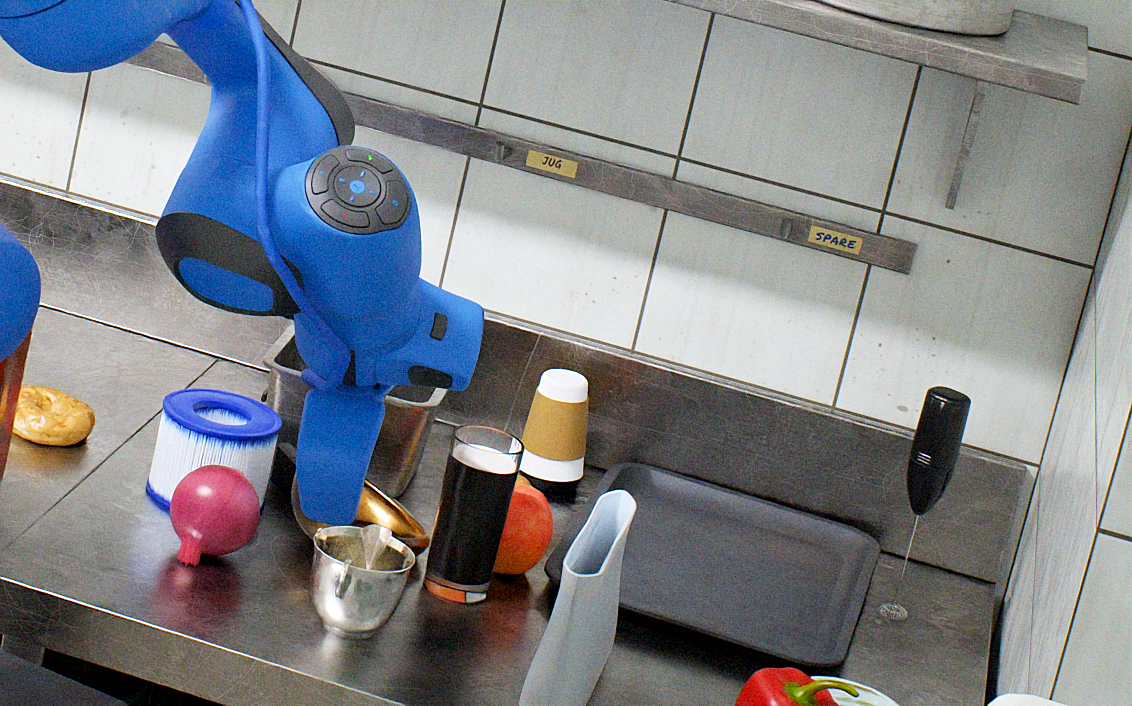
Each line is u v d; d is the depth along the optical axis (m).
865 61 2.615
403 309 1.888
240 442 2.390
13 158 2.855
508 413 2.738
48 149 2.843
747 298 2.677
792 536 2.644
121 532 2.334
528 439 2.635
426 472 2.617
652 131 2.677
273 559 2.345
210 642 2.160
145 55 2.787
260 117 1.833
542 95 2.700
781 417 2.668
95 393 2.640
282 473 2.493
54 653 2.254
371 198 1.817
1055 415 2.604
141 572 2.264
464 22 2.710
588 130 2.693
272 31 1.900
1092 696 1.888
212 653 2.159
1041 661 2.039
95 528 2.331
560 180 2.695
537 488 2.635
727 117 2.656
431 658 2.218
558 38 2.688
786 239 2.645
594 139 2.693
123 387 2.672
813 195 2.646
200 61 1.902
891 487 2.650
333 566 2.200
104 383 2.672
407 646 2.231
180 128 2.803
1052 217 2.590
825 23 2.338
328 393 1.955
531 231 2.723
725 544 2.587
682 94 2.664
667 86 2.667
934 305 2.631
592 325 2.721
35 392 2.536
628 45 2.671
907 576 2.612
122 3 1.724
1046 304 2.604
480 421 2.747
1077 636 1.884
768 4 2.348
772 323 2.674
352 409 1.947
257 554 2.348
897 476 2.647
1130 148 2.523
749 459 2.682
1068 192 2.583
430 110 2.732
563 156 2.690
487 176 2.727
